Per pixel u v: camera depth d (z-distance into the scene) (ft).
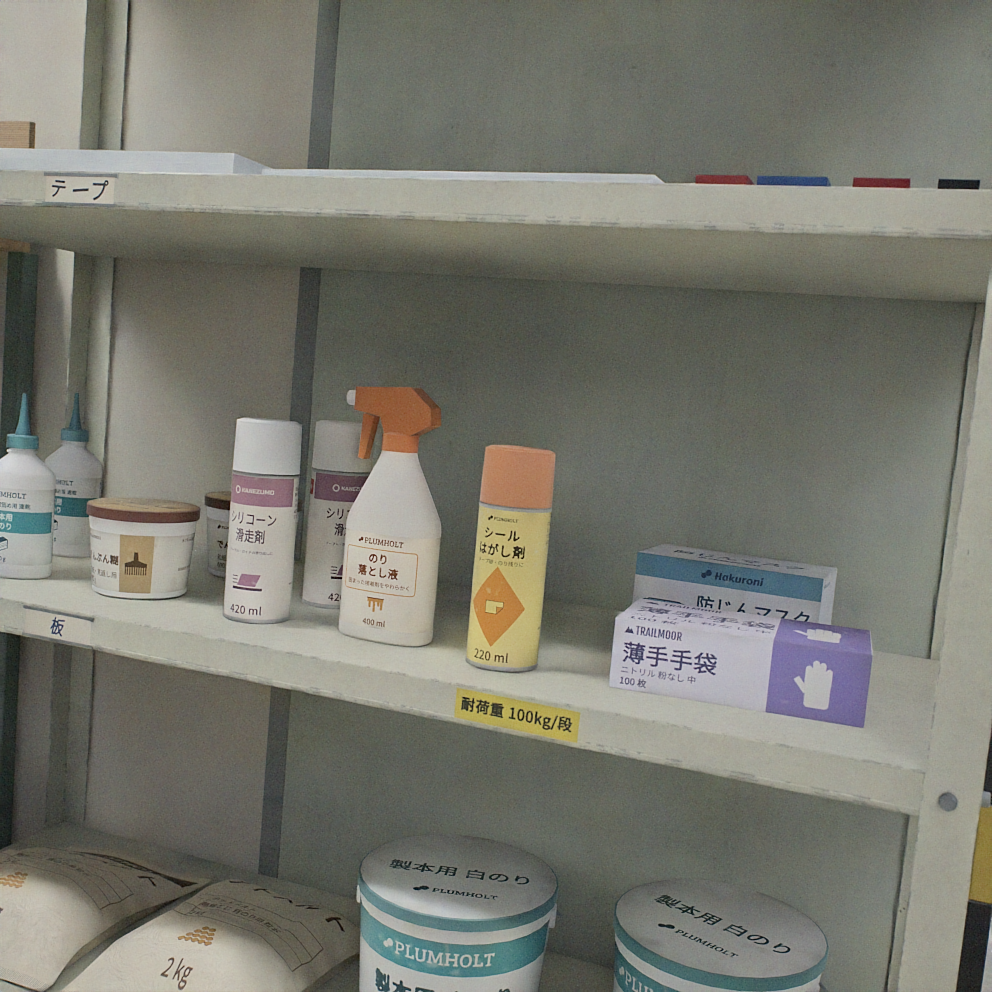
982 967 4.136
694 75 4.310
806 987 3.403
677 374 4.405
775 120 4.216
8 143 5.296
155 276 5.230
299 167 4.931
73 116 5.336
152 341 5.258
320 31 4.847
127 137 5.236
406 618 3.575
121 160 3.821
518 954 3.612
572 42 4.469
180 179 3.427
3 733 5.544
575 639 3.917
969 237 2.669
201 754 5.306
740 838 4.432
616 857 4.617
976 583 2.700
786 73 4.192
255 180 3.336
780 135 4.213
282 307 5.004
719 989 3.316
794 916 3.729
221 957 4.010
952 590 2.720
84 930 4.322
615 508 4.526
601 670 3.508
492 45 4.586
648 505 4.478
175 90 5.129
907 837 4.186
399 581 3.566
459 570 4.783
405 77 4.729
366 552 3.596
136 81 5.199
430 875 3.795
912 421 4.113
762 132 4.235
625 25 4.391
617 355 4.484
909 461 4.126
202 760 5.307
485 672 3.357
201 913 4.290
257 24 4.959
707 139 4.308
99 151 3.847
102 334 5.323
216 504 4.409
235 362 5.107
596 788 4.629
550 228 3.092
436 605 4.296
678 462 4.425
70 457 4.584
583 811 4.655
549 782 4.699
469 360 4.707
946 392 4.067
